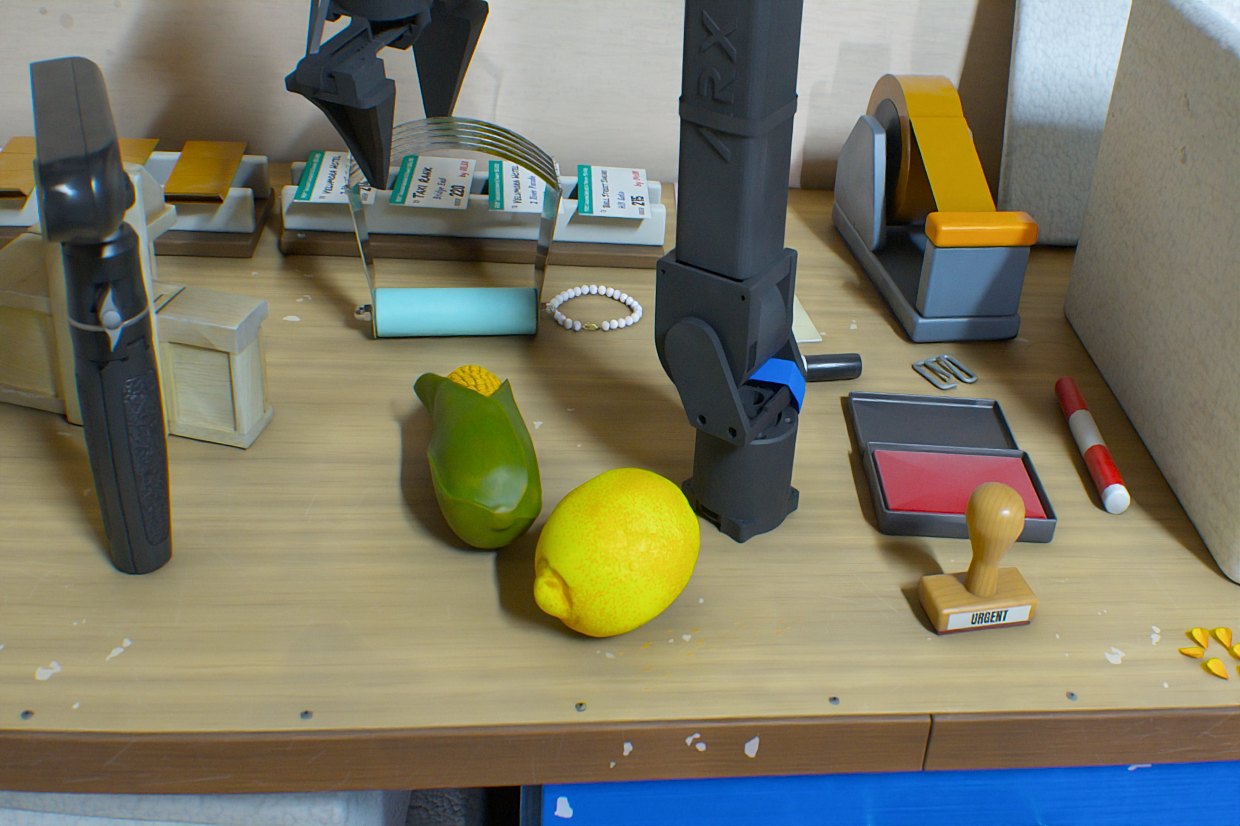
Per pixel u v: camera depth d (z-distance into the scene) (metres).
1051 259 1.123
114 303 0.566
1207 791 0.710
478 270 0.986
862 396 0.879
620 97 1.136
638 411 0.843
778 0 0.623
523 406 0.833
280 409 0.800
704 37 0.633
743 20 0.620
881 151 1.026
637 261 1.015
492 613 0.666
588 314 0.947
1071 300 1.013
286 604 0.655
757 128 0.640
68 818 0.759
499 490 0.673
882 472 0.788
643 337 0.927
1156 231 0.866
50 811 0.750
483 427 0.693
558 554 0.625
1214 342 0.780
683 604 0.687
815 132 1.178
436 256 0.989
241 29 1.063
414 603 0.666
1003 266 0.945
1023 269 0.951
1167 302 0.845
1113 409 0.915
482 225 0.997
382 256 0.982
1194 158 0.815
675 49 1.123
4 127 1.067
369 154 0.793
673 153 1.167
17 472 0.718
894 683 0.655
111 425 0.612
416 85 1.106
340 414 0.802
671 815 0.658
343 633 0.642
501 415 0.704
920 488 0.778
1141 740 0.667
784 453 0.728
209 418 0.756
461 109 1.121
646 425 0.830
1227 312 0.765
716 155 0.655
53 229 0.507
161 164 0.993
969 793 0.683
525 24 1.095
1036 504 0.778
